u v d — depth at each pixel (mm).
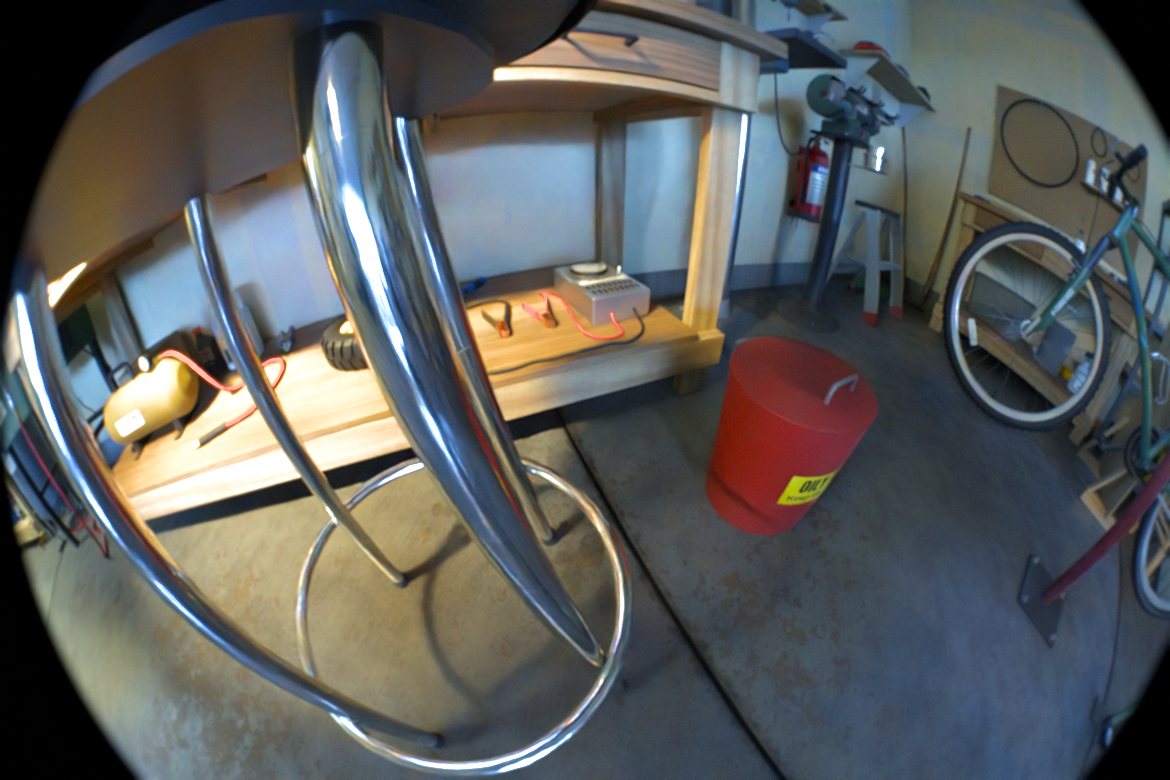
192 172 55
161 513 343
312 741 226
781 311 1470
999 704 186
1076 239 577
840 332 1379
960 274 691
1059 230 723
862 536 599
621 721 366
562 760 311
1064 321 873
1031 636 257
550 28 96
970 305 1338
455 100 139
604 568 581
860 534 603
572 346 757
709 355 880
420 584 523
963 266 671
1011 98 581
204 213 104
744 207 1418
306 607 259
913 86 974
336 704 151
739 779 271
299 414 552
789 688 383
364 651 397
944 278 1722
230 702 192
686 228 1370
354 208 54
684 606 521
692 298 806
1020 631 285
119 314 325
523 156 952
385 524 614
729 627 484
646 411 928
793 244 1683
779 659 427
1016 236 465
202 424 492
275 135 81
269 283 760
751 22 629
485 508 109
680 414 920
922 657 356
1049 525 461
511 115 851
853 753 258
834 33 917
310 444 528
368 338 70
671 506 691
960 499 629
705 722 357
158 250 406
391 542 583
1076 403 371
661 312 908
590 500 414
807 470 486
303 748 206
